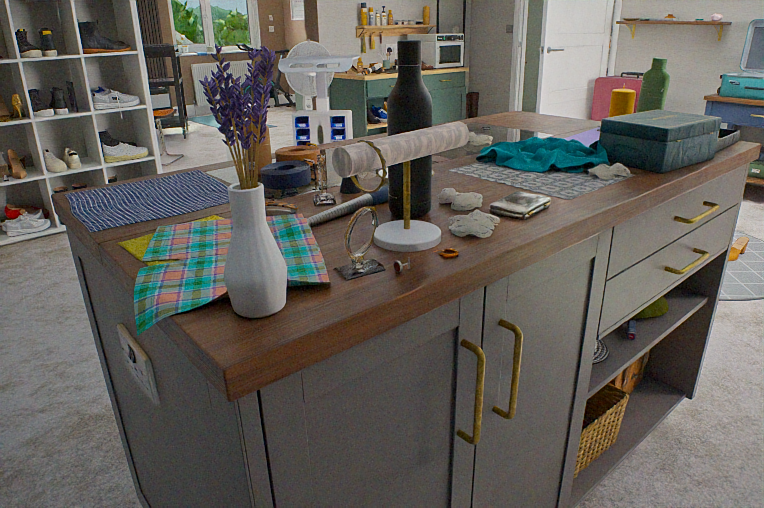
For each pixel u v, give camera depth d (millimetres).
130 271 713
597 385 1198
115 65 3808
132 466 1276
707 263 1549
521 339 795
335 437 659
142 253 767
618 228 994
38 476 1559
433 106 5181
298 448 617
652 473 1535
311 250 762
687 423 1724
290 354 551
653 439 1663
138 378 874
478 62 6015
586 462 1411
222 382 515
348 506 714
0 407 1856
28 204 3692
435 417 786
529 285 844
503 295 803
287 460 611
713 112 3799
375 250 763
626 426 1566
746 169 1412
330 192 1033
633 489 1484
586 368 1076
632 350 1322
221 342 547
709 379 1935
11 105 3465
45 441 1699
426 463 806
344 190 1020
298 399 596
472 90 6185
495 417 891
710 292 1563
